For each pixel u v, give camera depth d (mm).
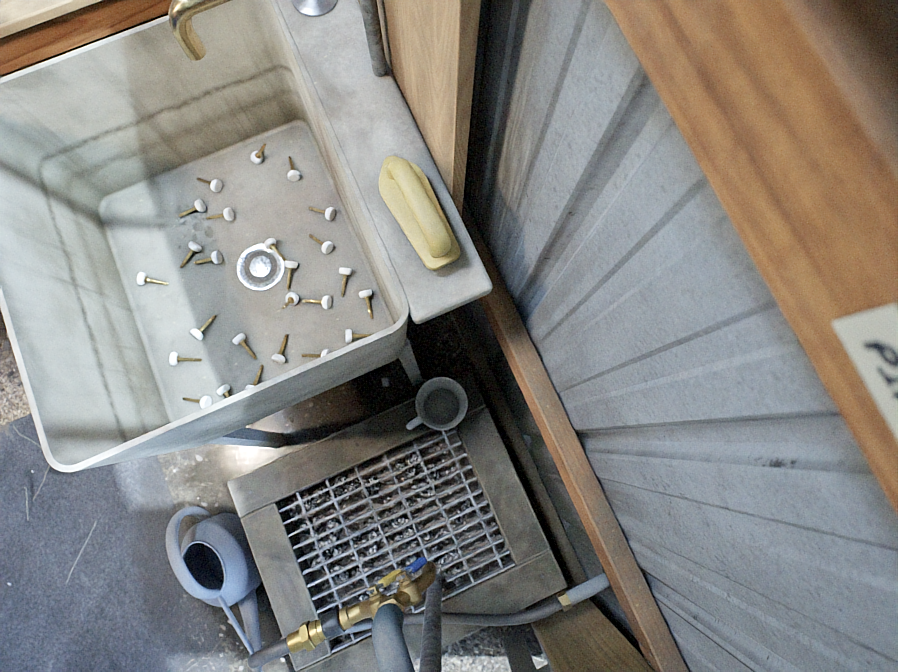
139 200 1085
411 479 1336
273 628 1442
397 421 1360
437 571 1329
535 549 1304
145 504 1501
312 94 786
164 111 958
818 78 186
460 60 491
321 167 1100
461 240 745
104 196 1080
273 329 1037
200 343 1031
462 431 1356
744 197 244
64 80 827
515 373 977
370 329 1037
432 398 1368
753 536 462
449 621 1153
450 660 1433
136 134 977
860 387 224
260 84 994
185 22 575
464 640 1443
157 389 1007
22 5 813
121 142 979
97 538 1484
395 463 1409
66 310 846
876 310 200
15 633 1438
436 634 919
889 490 232
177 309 1043
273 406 924
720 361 404
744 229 253
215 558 1472
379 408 1553
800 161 207
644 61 272
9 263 767
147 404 953
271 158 1103
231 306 1045
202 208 1064
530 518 1317
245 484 1330
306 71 794
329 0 808
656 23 252
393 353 942
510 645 1388
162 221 1077
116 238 1070
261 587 1461
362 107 783
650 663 886
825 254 214
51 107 858
